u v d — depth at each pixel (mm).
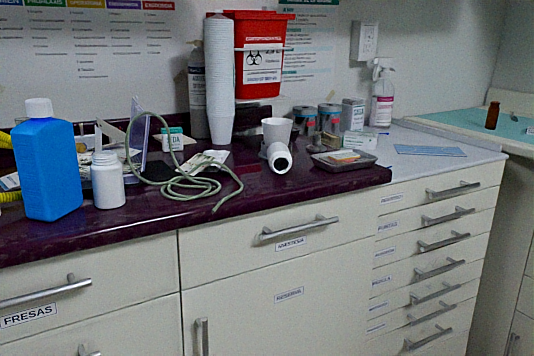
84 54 1048
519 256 1392
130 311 755
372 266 1092
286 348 977
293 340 980
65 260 673
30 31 984
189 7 1133
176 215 713
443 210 1161
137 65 1114
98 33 1049
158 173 876
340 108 1340
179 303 799
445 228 1191
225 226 796
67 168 687
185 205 743
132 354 784
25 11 968
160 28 1113
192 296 809
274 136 964
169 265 764
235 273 841
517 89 1734
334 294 1000
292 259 904
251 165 944
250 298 880
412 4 1488
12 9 956
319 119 1357
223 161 965
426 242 1169
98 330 737
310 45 1342
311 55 1355
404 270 1161
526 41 1679
